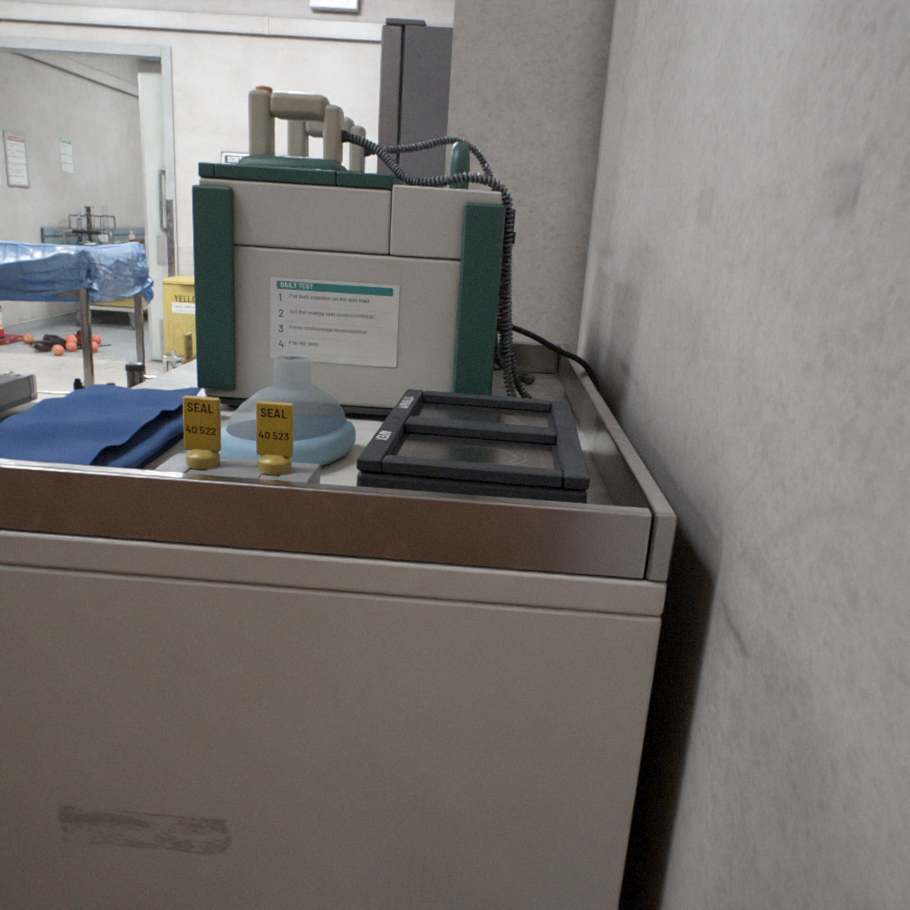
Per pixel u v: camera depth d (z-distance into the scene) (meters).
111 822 0.475
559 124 1.040
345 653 0.435
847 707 0.266
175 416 0.621
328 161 0.691
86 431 0.533
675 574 0.499
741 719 0.364
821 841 0.277
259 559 0.422
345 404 0.705
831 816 0.271
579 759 0.447
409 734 0.448
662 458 0.557
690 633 0.456
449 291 0.674
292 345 0.690
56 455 0.484
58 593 0.434
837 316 0.296
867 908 0.244
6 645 0.445
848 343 0.285
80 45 5.487
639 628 0.423
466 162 0.781
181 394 0.661
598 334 0.920
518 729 0.443
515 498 0.416
